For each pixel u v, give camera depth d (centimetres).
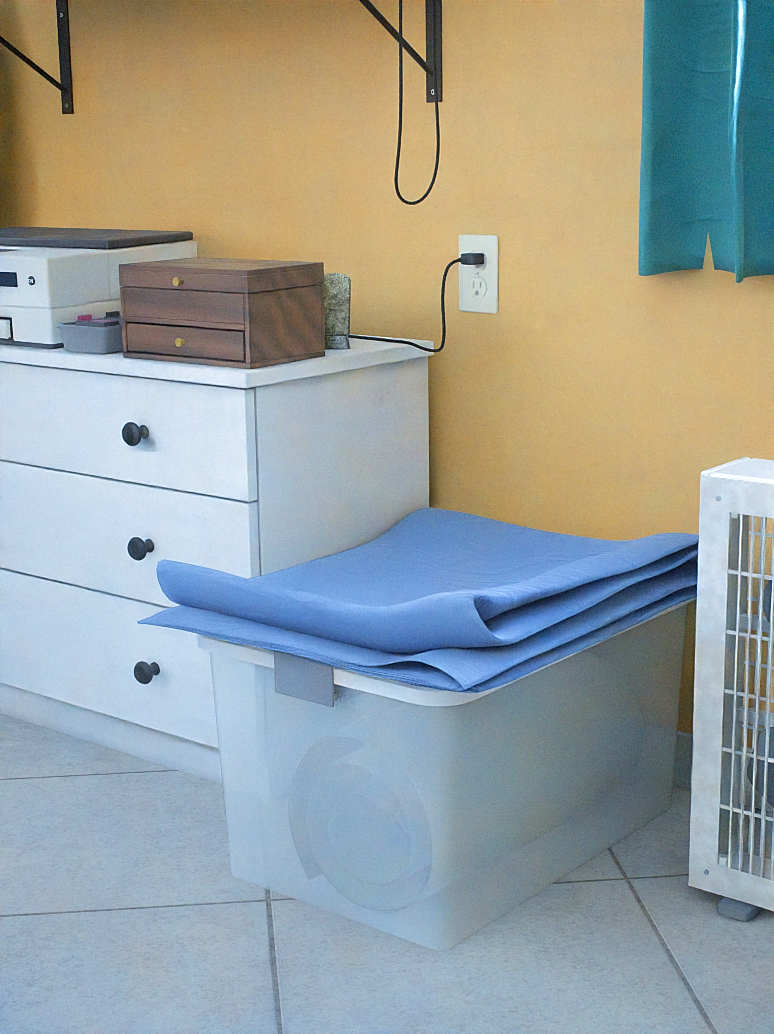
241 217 271.7
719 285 219.5
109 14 282.5
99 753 253.6
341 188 257.3
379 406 240.9
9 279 245.8
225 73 268.2
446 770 195.7
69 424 242.4
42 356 241.6
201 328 223.5
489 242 240.9
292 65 258.9
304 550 232.0
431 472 256.3
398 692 182.2
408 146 247.6
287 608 191.6
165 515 232.9
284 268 221.6
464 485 252.7
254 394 220.3
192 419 225.8
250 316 217.3
